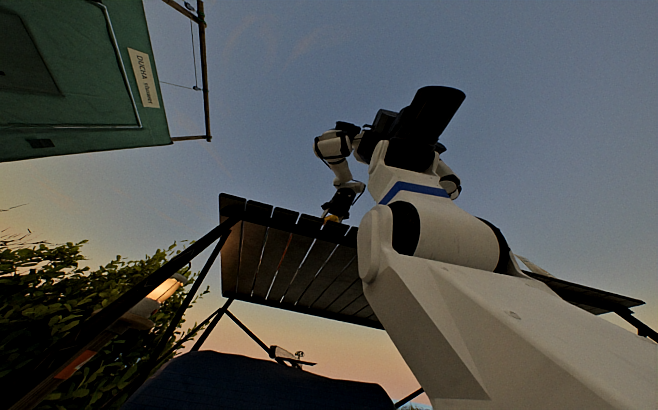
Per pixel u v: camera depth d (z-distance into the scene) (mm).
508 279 166
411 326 136
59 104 902
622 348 87
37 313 737
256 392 197
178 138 1919
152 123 1356
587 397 63
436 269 157
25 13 720
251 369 228
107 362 824
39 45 781
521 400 78
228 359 238
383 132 581
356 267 493
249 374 218
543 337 82
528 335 84
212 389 189
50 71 832
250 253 501
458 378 103
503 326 94
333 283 564
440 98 372
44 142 910
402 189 308
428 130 411
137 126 1272
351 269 502
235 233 449
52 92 864
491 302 109
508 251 207
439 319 121
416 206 239
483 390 91
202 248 283
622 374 68
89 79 962
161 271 229
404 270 157
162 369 204
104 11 903
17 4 700
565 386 68
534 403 74
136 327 477
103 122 1096
